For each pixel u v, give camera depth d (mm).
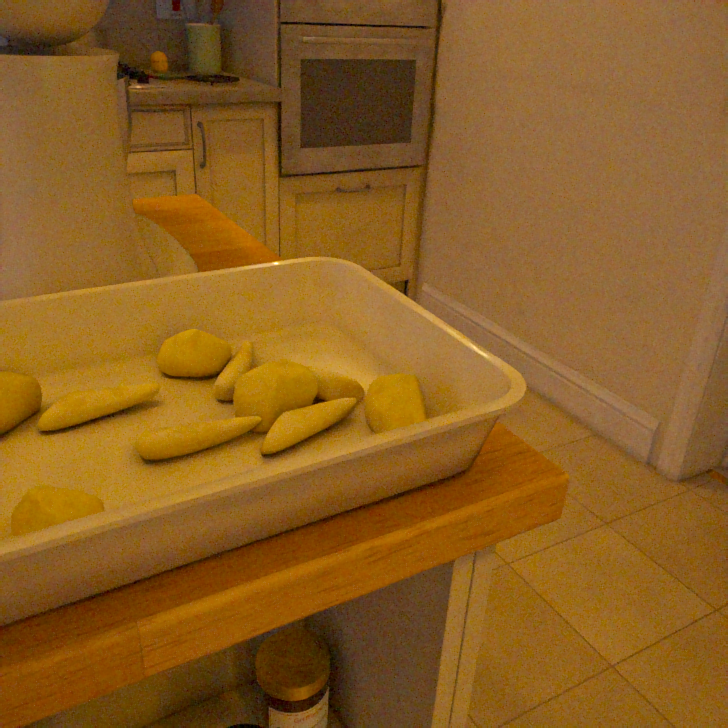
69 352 539
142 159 2242
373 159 2624
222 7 2501
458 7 2459
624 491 1978
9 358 519
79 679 336
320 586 393
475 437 435
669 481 2030
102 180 578
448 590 493
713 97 1717
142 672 354
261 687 670
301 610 393
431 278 2925
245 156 2410
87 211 579
